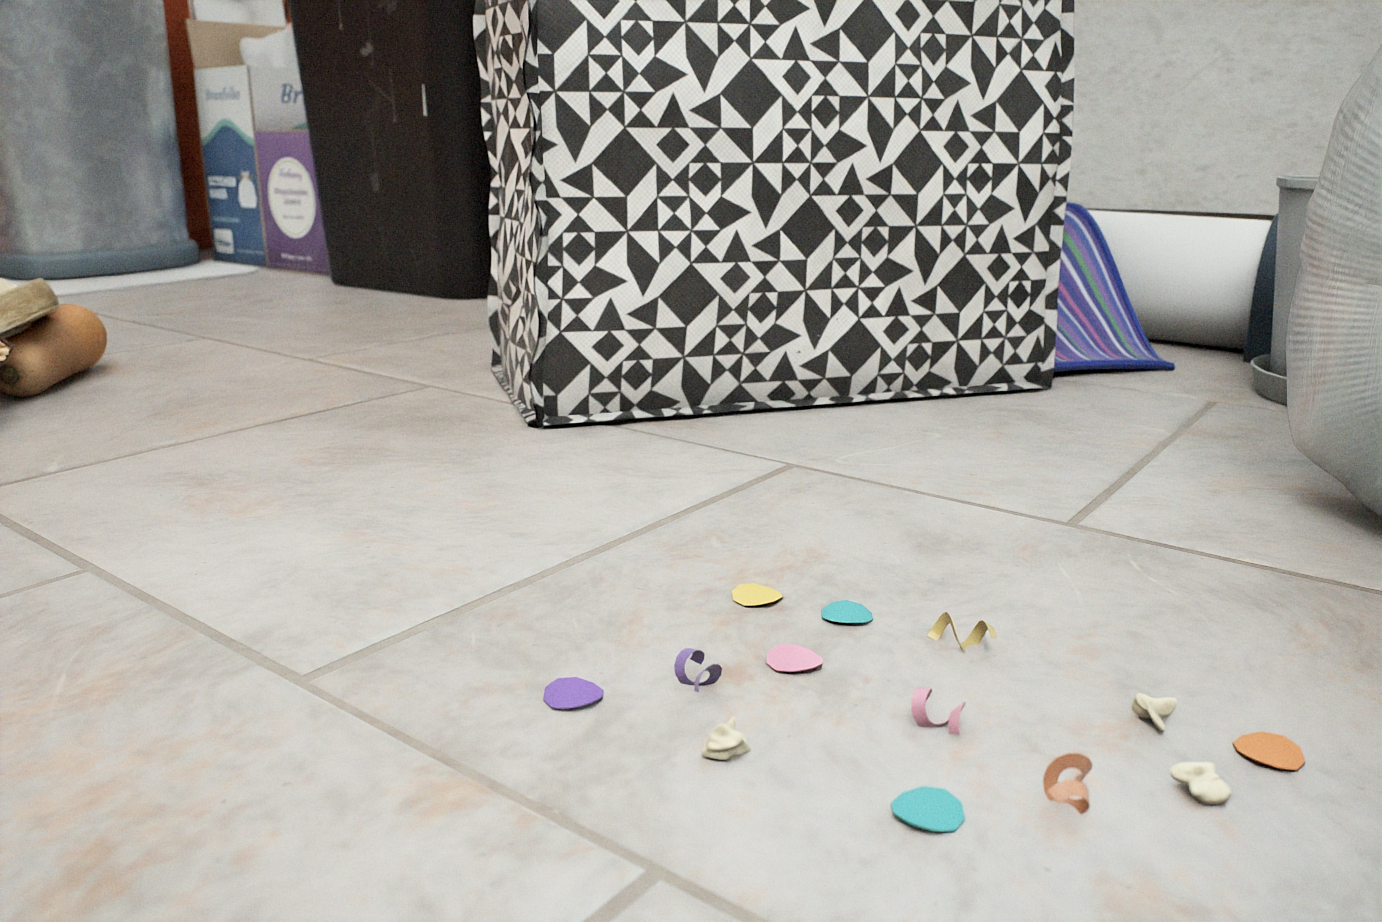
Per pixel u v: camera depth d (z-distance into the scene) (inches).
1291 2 38.75
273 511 21.97
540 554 19.81
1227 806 12.34
